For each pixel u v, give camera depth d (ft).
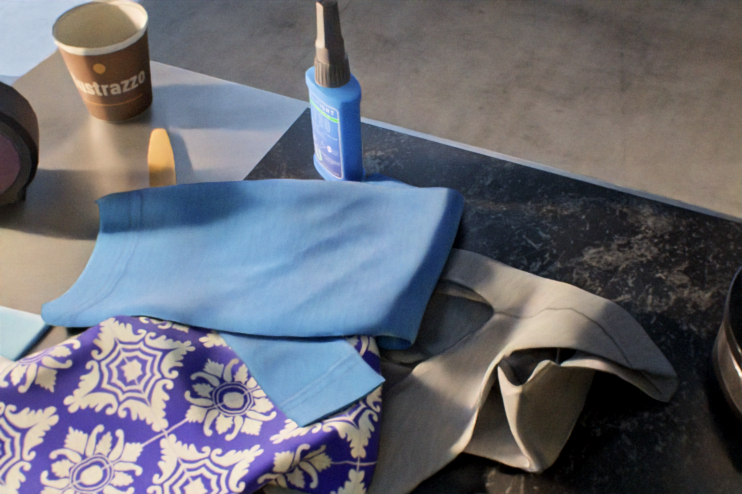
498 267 1.565
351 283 1.507
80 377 1.407
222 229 1.662
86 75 1.871
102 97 1.911
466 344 1.458
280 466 1.285
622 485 1.314
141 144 1.917
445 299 1.552
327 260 1.569
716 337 1.438
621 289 1.573
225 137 1.921
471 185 1.776
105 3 1.947
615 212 1.706
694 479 1.315
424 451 1.352
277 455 1.294
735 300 1.352
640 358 1.399
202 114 1.980
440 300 1.553
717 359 1.397
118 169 1.863
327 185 1.693
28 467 1.350
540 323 1.429
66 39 1.924
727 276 1.583
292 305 1.493
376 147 1.869
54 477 1.337
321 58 1.624
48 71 2.121
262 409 1.399
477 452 1.346
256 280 1.557
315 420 1.333
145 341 1.438
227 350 1.468
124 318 1.467
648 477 1.321
